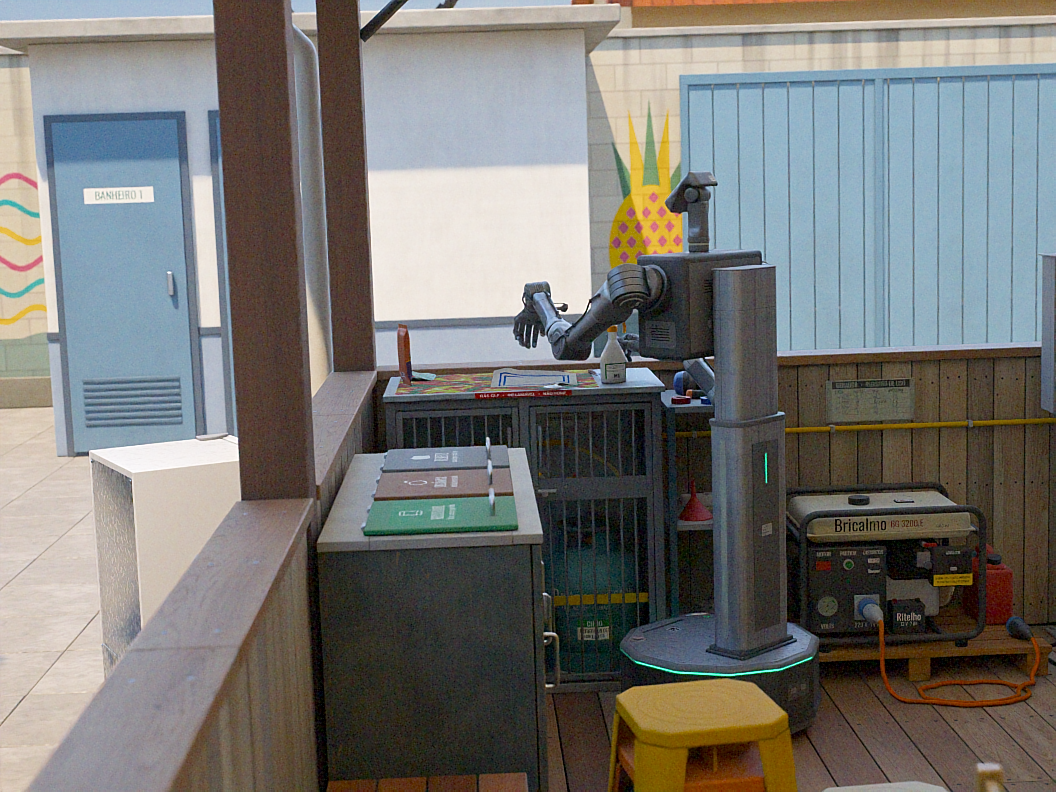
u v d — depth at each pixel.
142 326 10.060
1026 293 12.739
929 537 5.168
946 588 5.306
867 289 12.686
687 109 12.431
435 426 5.501
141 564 4.542
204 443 4.985
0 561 7.313
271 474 3.271
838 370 5.591
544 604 3.278
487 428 5.043
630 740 2.875
